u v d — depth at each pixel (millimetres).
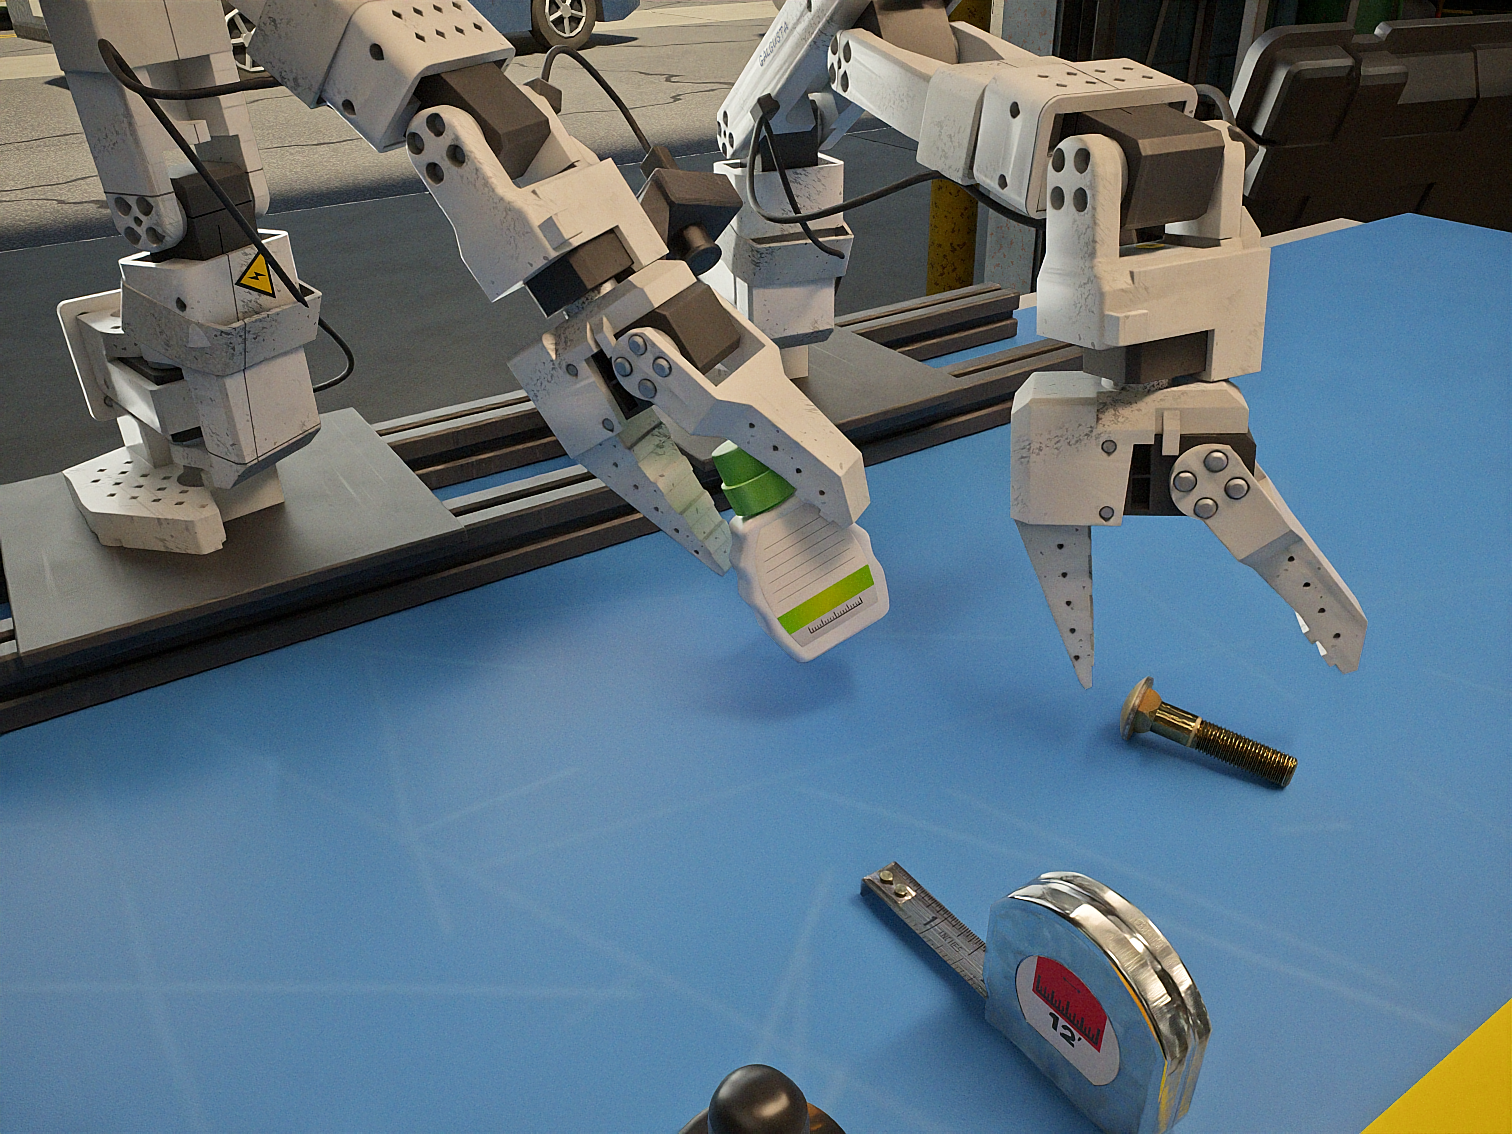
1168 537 526
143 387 447
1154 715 390
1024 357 652
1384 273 873
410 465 576
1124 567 503
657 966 321
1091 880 271
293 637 462
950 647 453
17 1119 284
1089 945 256
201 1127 281
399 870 355
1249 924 329
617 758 399
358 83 340
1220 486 332
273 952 328
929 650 451
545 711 423
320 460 530
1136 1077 256
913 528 538
